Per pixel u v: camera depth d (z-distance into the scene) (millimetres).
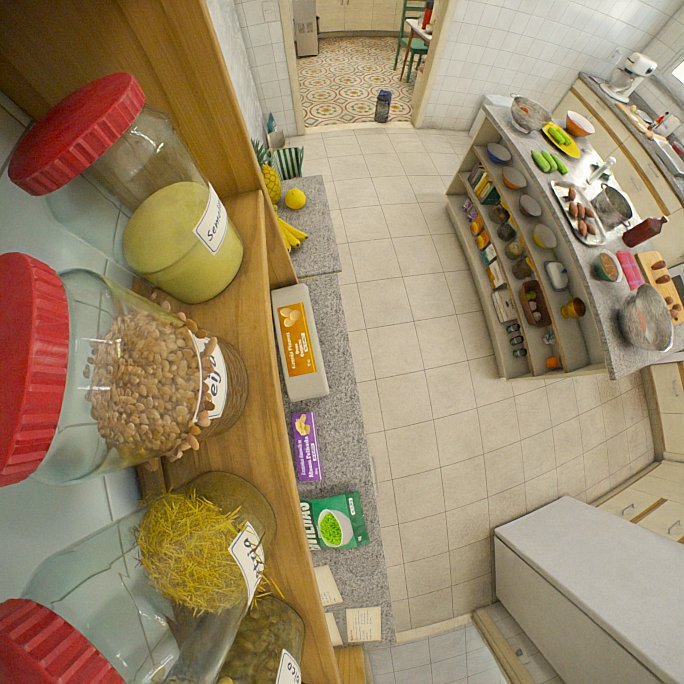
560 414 1445
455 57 1308
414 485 1392
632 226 765
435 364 1554
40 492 122
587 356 916
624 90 1068
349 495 552
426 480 1396
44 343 57
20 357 52
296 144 2006
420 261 1709
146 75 135
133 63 122
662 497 885
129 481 228
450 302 1641
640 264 721
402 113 2123
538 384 1501
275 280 632
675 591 376
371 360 1568
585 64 1140
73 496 151
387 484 1400
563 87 1392
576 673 455
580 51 1053
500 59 1268
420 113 1874
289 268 583
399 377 1542
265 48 1182
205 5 104
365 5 2220
